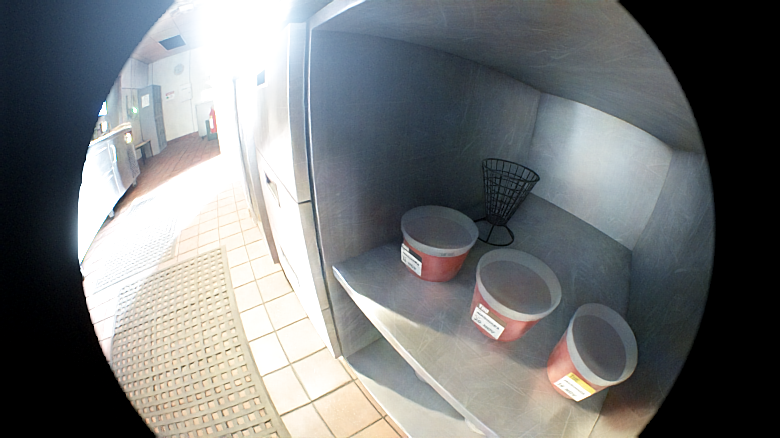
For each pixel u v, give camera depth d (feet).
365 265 1.270
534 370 0.764
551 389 0.674
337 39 0.685
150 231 3.748
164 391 1.308
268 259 3.587
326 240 1.150
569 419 0.536
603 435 0.359
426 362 0.824
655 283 0.736
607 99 0.839
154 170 7.793
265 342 2.363
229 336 2.286
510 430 0.560
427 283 1.189
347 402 1.929
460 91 1.213
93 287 1.788
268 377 1.998
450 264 1.106
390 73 0.905
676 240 0.631
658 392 0.248
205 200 5.153
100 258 2.478
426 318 1.007
